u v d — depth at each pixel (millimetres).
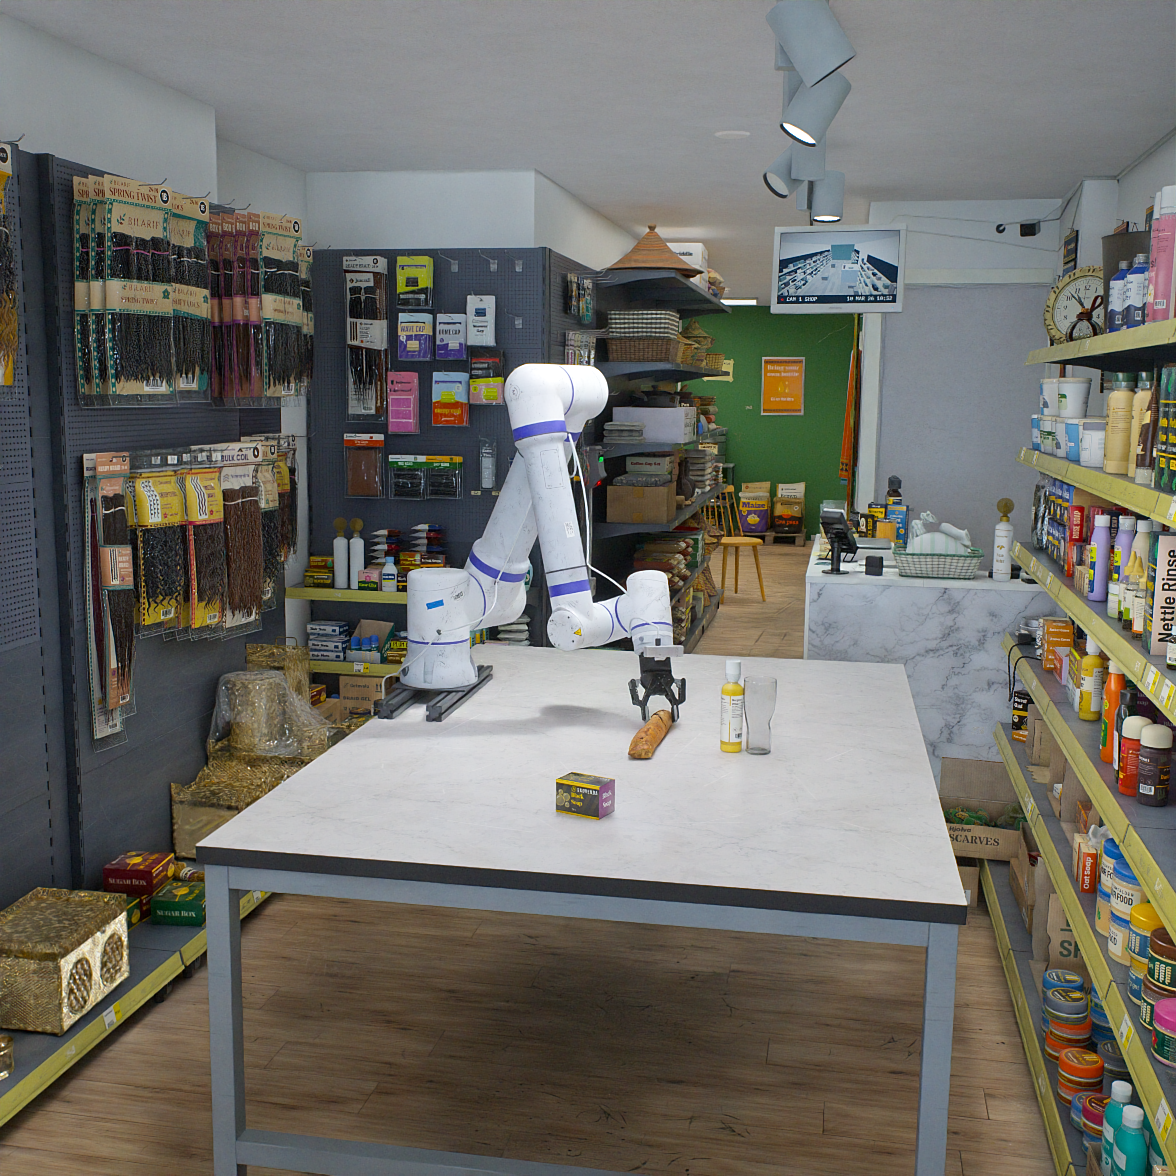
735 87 3912
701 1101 2980
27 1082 2768
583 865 2248
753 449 14153
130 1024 3307
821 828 2453
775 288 5792
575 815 2509
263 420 5102
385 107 4251
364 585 5401
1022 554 4069
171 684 4017
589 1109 2942
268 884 2320
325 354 5594
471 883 2240
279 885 2317
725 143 4803
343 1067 3110
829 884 2175
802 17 2574
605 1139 2825
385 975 3599
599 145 4872
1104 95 3960
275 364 4138
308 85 3952
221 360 4168
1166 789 2525
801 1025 3343
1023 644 4142
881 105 4135
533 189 5395
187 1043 3215
